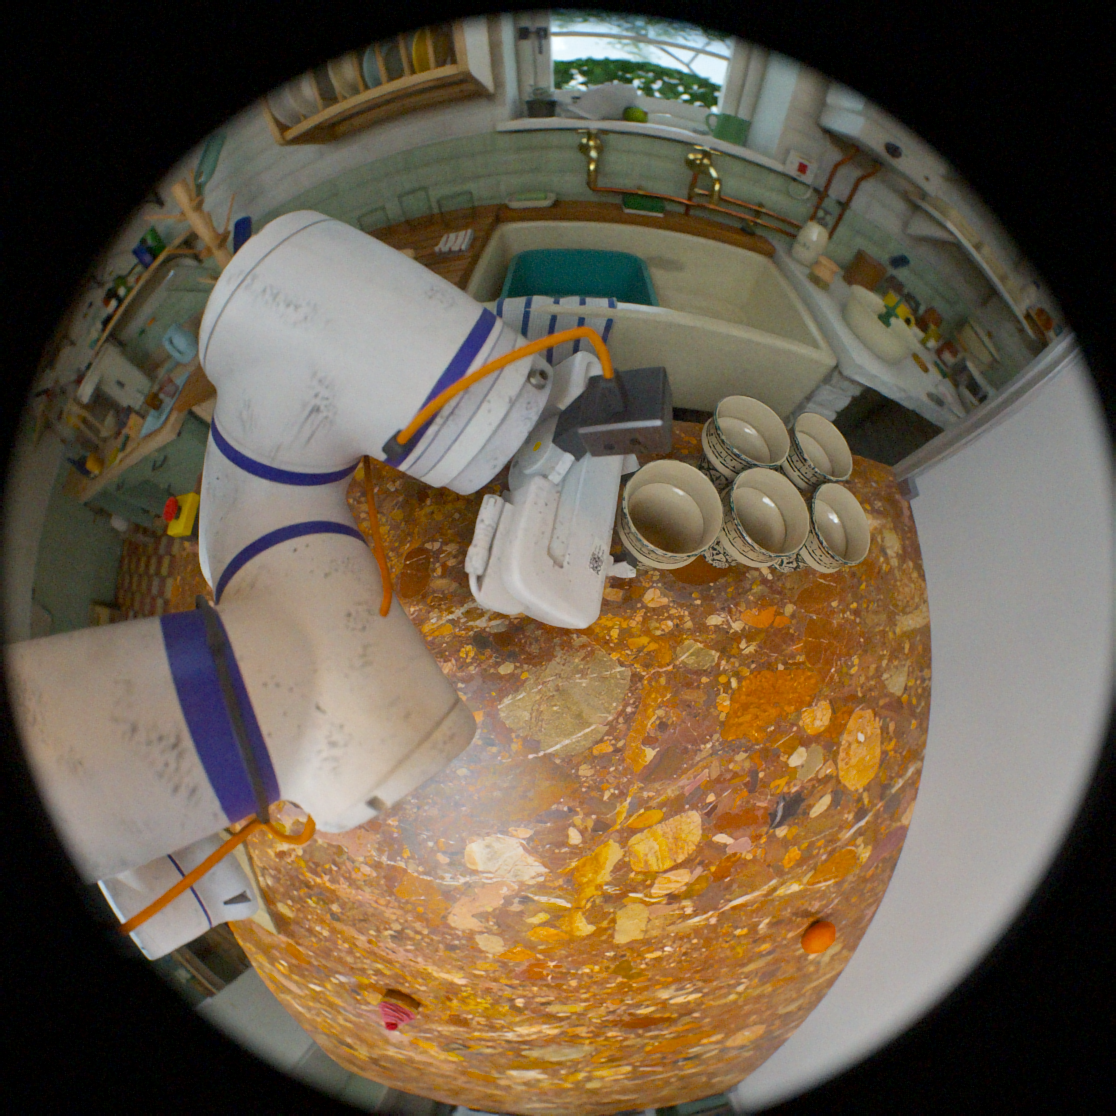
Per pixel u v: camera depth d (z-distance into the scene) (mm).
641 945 242
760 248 503
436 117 210
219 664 68
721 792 287
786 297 495
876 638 316
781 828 273
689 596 330
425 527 346
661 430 136
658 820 283
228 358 72
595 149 300
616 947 243
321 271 70
